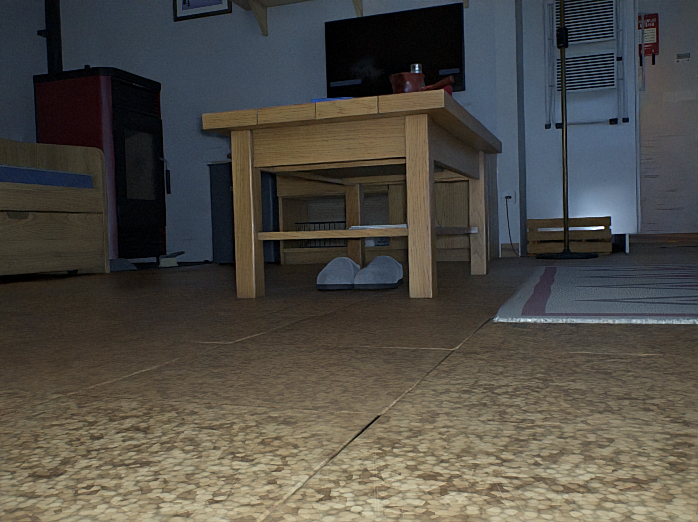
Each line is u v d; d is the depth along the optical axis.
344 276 1.723
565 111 3.150
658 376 0.634
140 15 4.161
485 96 3.492
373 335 0.943
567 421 0.496
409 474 0.396
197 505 0.360
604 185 3.648
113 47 4.237
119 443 0.475
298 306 1.364
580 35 3.541
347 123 1.493
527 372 0.669
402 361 0.748
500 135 3.476
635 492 0.359
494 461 0.414
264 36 3.891
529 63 3.748
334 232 1.526
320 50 3.781
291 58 3.841
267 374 0.698
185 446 0.463
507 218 3.362
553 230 3.746
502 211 3.490
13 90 3.677
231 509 0.353
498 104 3.472
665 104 5.519
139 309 1.409
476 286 1.717
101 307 1.477
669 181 5.535
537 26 3.725
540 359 0.733
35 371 0.754
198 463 0.427
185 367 0.750
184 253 4.134
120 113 3.533
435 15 3.421
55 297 1.785
